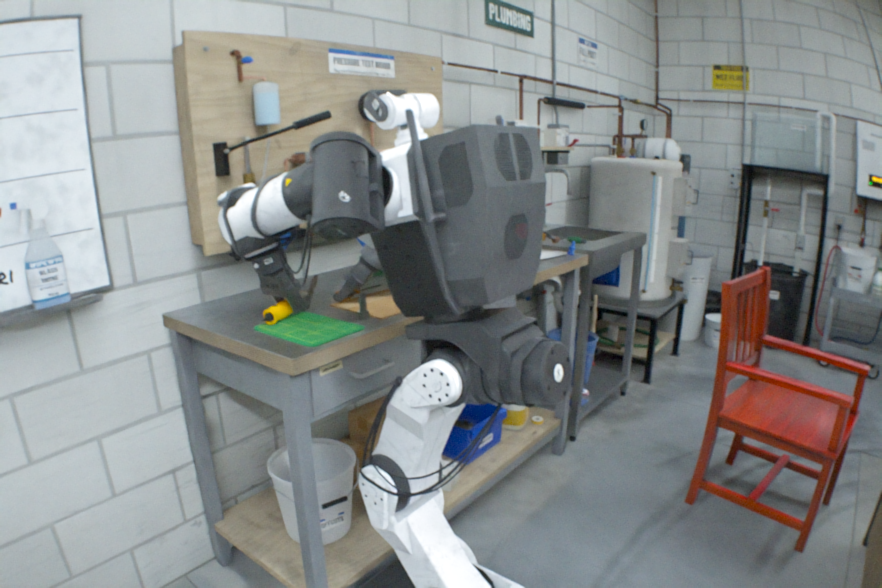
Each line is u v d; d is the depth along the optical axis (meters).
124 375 1.535
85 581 1.560
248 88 1.457
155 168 1.458
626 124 3.700
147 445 1.635
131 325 1.517
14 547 1.379
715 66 3.612
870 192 2.993
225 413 1.822
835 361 1.812
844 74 2.908
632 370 3.344
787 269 3.668
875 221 3.139
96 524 1.557
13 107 1.129
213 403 1.780
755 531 1.865
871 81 2.737
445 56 2.194
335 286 1.776
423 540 1.285
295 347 1.245
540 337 0.994
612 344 3.332
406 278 0.992
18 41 1.083
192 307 1.620
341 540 1.715
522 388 0.957
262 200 0.926
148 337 1.564
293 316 1.466
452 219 0.899
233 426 1.857
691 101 3.799
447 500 1.890
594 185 3.125
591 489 2.212
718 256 4.090
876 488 1.979
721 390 1.856
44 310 1.244
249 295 1.720
